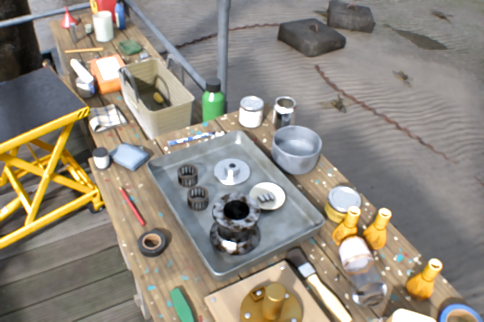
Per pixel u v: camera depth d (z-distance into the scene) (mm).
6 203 2023
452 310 784
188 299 829
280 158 1105
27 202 1761
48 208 2015
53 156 1667
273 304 719
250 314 772
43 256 1793
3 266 1734
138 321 1585
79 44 2284
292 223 988
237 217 959
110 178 1088
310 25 5509
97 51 2246
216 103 1513
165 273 874
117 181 1081
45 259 1782
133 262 892
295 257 901
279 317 769
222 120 1299
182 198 1038
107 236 1903
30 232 1759
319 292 838
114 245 1868
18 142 1471
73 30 2244
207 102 1515
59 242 1859
